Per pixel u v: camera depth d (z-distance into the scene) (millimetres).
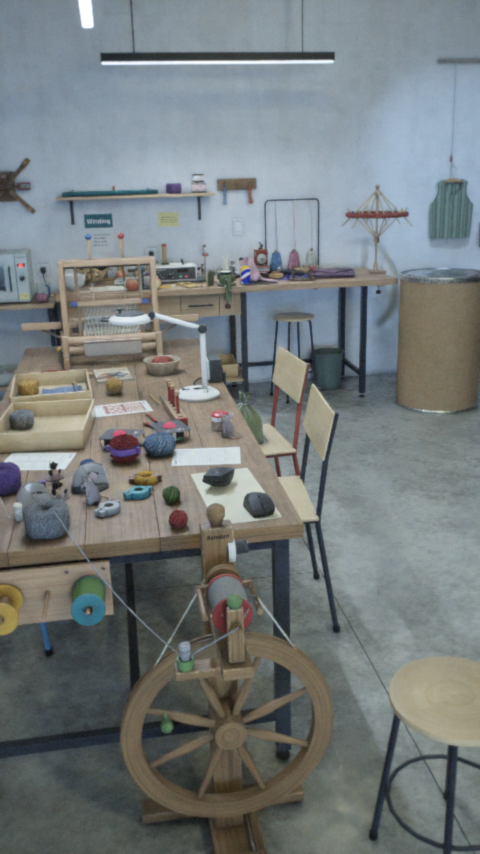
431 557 3332
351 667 2611
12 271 5188
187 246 5776
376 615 2911
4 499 2156
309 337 6141
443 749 2232
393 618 2888
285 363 3469
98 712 2426
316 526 2703
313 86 5587
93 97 5371
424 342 5169
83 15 3170
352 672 2585
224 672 1488
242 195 5732
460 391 5241
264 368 6156
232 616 1470
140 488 2160
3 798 2099
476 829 1959
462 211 5969
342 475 4254
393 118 5746
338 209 5878
